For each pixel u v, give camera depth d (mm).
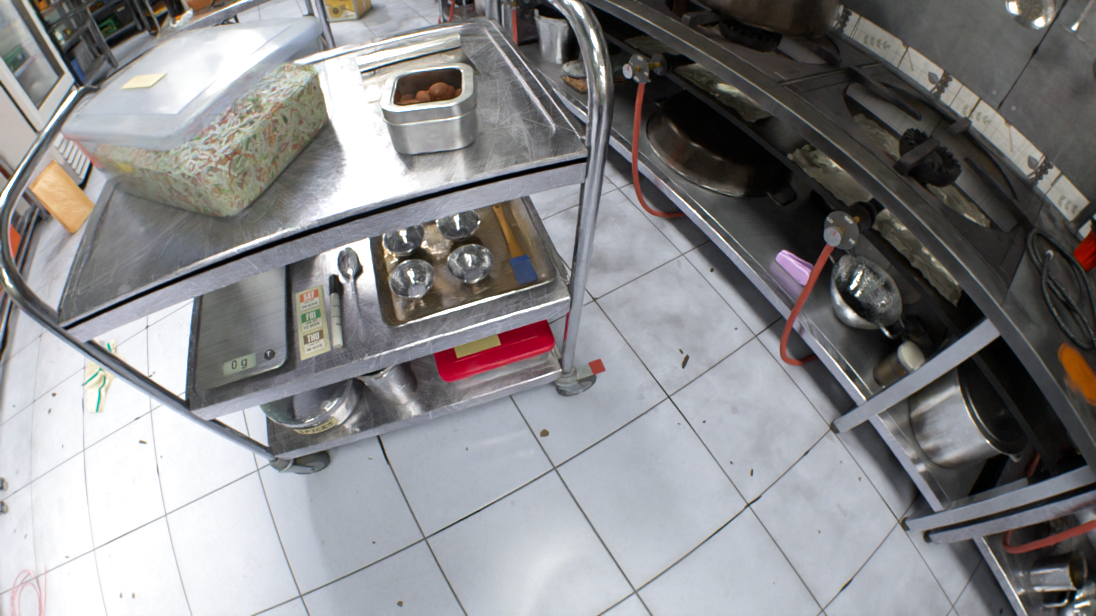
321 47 2143
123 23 2926
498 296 632
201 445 939
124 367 416
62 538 730
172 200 384
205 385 548
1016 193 656
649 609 781
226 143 351
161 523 815
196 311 633
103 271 351
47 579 652
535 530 877
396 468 943
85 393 985
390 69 532
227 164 341
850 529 842
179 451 924
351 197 387
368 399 846
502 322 643
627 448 976
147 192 393
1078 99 500
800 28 819
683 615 770
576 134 437
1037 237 579
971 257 532
